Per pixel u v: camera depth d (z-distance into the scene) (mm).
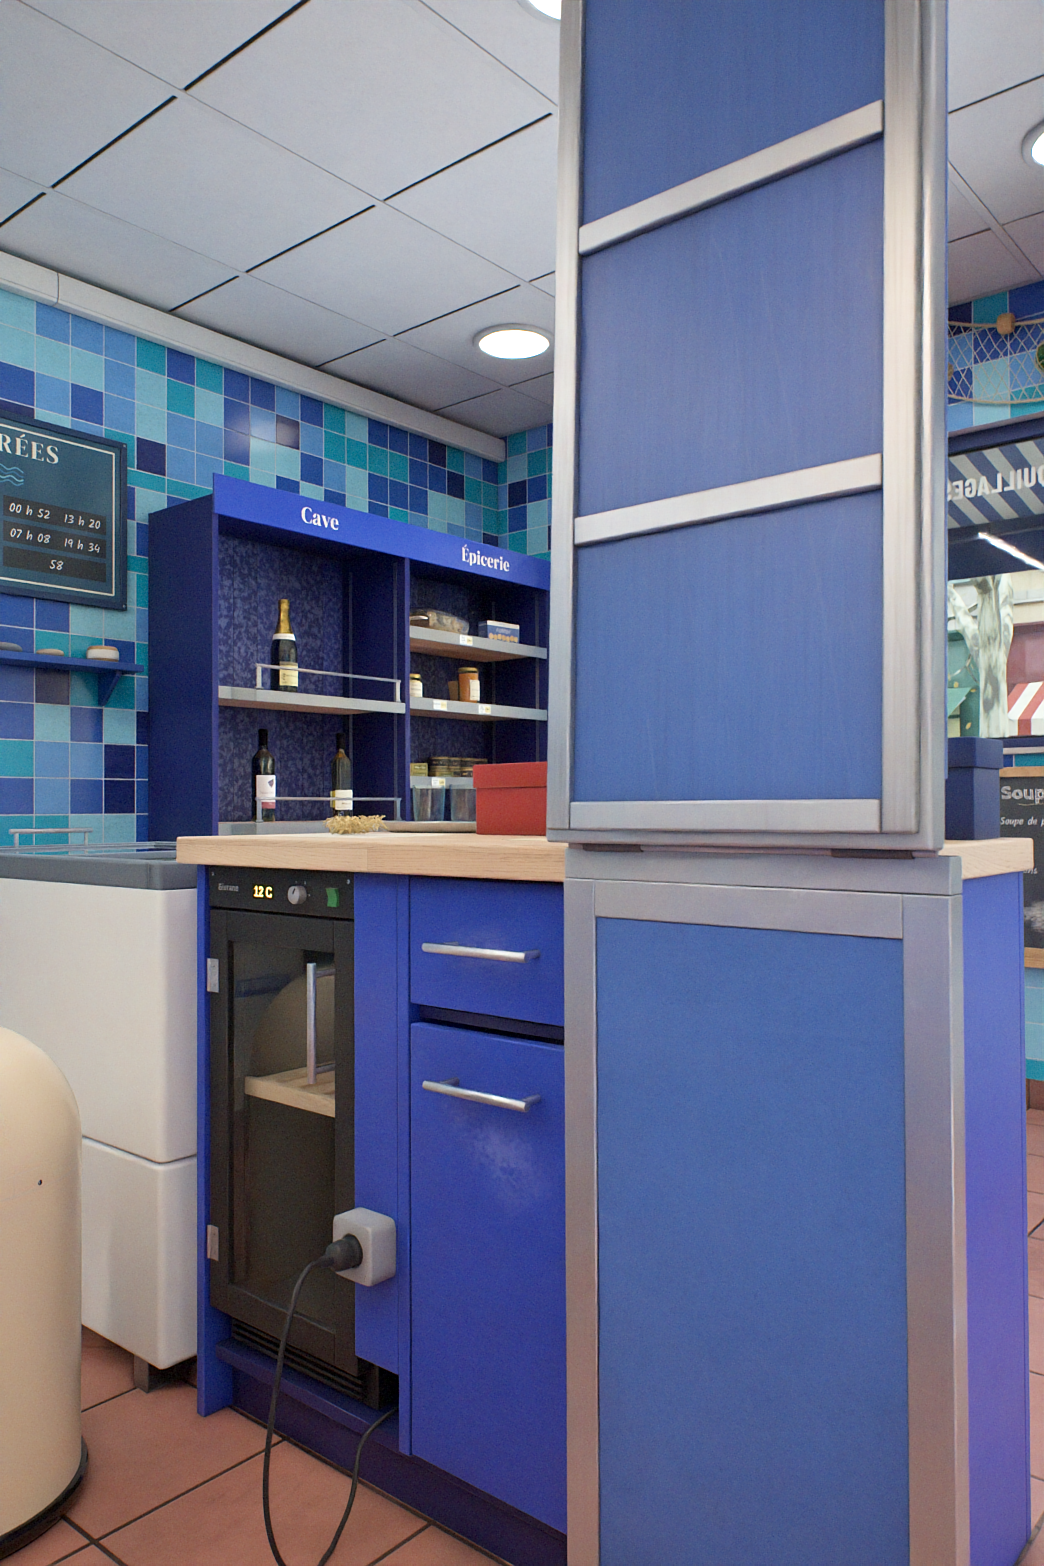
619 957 1125
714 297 1039
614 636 1095
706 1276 1057
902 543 903
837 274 960
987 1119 1304
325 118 2593
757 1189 1024
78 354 3371
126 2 2218
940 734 904
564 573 1128
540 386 4249
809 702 959
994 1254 1316
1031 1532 1418
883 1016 949
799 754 963
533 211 3003
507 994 1310
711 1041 1056
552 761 1127
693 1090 1068
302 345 3863
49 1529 1433
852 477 934
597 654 1108
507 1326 1305
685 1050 1074
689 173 1063
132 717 3490
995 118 2606
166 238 3134
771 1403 1012
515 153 2736
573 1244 1156
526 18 2268
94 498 3393
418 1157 1402
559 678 1126
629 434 1094
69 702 3333
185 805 3391
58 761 3305
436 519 4537
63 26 2281
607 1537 1128
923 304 912
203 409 3704
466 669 4265
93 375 3407
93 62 2396
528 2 2204
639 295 1094
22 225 3062
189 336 3615
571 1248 1157
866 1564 954
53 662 3163
